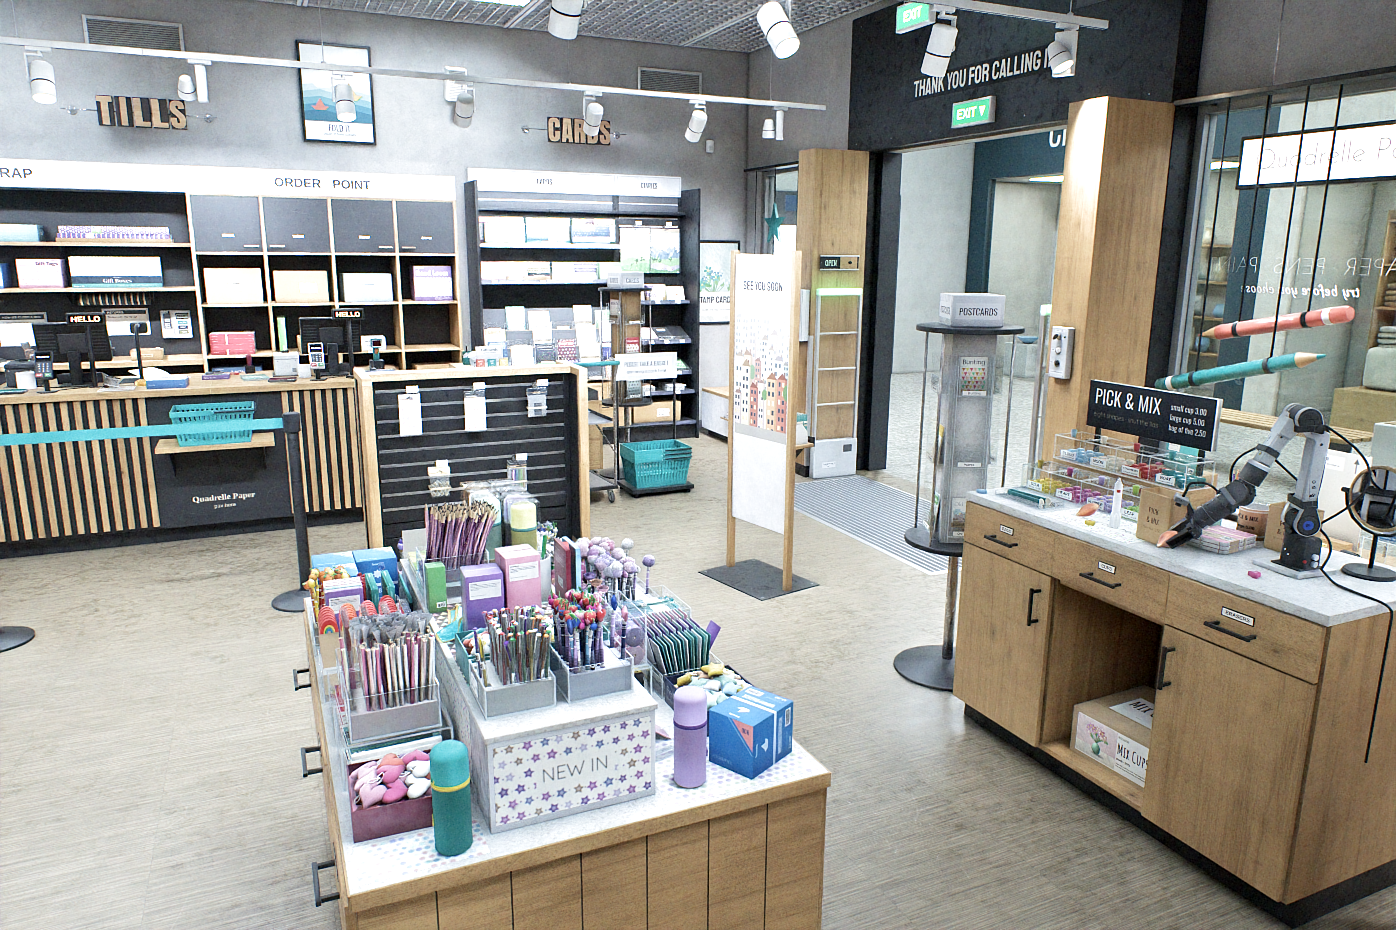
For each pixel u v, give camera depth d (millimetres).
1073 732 3134
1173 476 3085
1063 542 2992
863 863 2728
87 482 5344
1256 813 2466
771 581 5041
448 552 2247
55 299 6960
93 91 6832
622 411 8530
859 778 3169
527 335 8287
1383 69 3778
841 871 2692
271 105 7318
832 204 7017
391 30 7562
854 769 3224
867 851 2783
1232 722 2506
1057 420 4988
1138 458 5114
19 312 6885
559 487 5145
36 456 5235
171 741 3369
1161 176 4774
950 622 3946
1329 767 2387
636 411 8702
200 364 7058
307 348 6048
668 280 8890
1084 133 4667
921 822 2927
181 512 5597
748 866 1869
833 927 2468
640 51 8432
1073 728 3133
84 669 3937
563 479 5152
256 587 4904
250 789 3075
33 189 6676
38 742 3355
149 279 6965
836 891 2607
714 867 1834
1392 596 2387
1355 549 4127
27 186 6421
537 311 8380
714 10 7334
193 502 5612
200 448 5309
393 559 2749
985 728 3510
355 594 2313
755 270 4781
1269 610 2385
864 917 2506
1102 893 2608
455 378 4792
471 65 7866
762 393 4859
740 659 4087
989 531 3300
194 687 3784
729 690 2071
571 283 8422
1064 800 3051
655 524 6096
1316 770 2365
